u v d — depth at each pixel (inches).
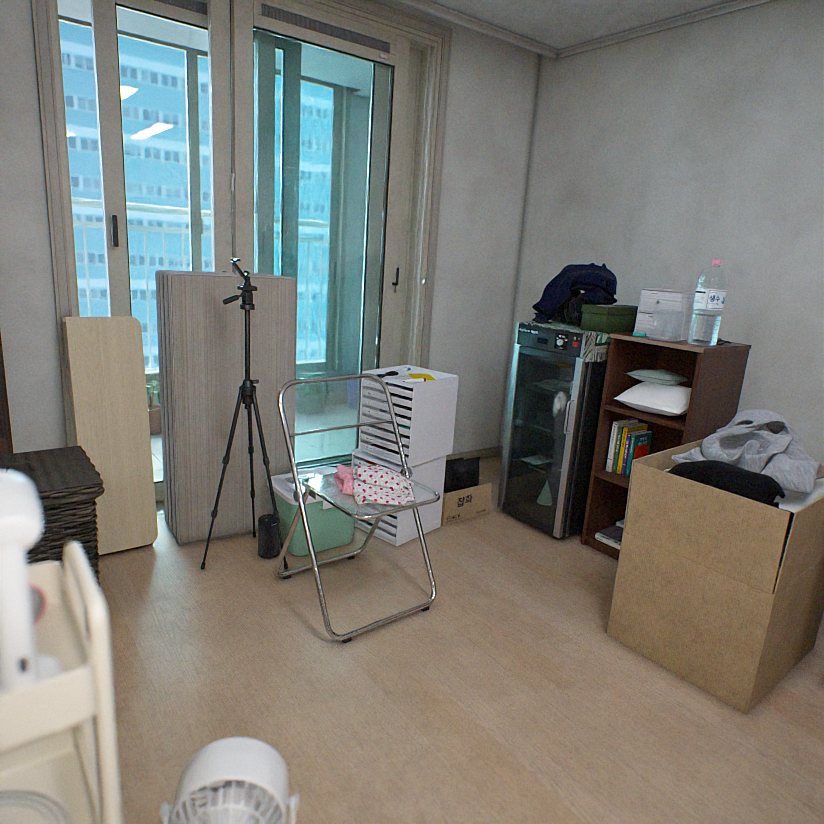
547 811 55.23
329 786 56.34
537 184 137.02
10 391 89.11
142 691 66.61
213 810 42.34
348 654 74.94
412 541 105.59
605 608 88.74
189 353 91.95
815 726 67.95
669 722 67.12
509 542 107.60
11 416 89.94
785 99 95.69
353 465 108.11
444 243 129.59
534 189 137.85
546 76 132.13
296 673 71.00
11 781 38.07
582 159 126.83
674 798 57.47
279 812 45.98
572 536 111.61
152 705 64.71
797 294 97.02
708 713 68.88
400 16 111.01
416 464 101.74
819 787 59.79
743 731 66.50
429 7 108.34
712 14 102.83
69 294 90.42
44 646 33.83
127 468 94.54
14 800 36.53
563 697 69.92
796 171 95.44
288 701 66.54
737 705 69.71
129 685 67.37
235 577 90.55
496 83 127.76
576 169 128.27
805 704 71.38
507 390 150.91
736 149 102.27
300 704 66.22
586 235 127.87
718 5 101.29
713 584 70.32
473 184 130.46
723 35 102.16
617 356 100.97
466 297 136.82
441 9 109.79
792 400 99.12
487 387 147.56
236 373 96.52
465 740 62.75
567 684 72.13
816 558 72.56
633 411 98.63
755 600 66.87
